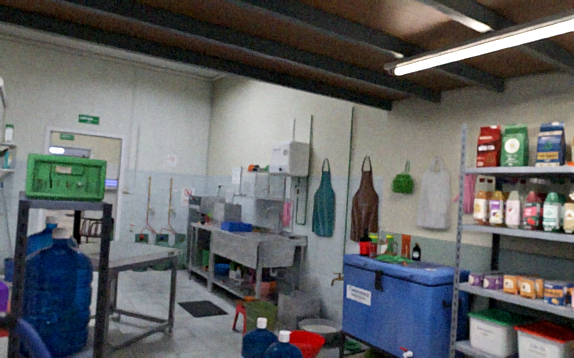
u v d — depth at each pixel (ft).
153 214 22.360
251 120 19.854
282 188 17.094
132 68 21.741
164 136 22.681
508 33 6.057
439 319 8.911
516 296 7.637
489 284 8.059
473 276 8.353
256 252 14.476
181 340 12.051
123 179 21.513
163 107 22.646
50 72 19.658
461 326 9.355
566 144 8.279
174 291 12.638
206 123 24.008
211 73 23.103
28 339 2.361
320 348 11.340
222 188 22.035
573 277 7.981
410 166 11.611
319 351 11.401
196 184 23.686
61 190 5.142
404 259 10.140
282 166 15.385
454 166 10.427
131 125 21.695
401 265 9.708
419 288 8.928
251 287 16.576
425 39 7.506
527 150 7.860
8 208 18.737
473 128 10.060
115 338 11.798
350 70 9.212
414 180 11.455
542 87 8.757
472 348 8.256
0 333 7.946
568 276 8.056
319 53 8.663
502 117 9.460
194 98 23.609
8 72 18.725
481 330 8.134
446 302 9.026
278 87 17.985
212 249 17.644
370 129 13.060
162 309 14.936
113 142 32.070
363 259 10.442
